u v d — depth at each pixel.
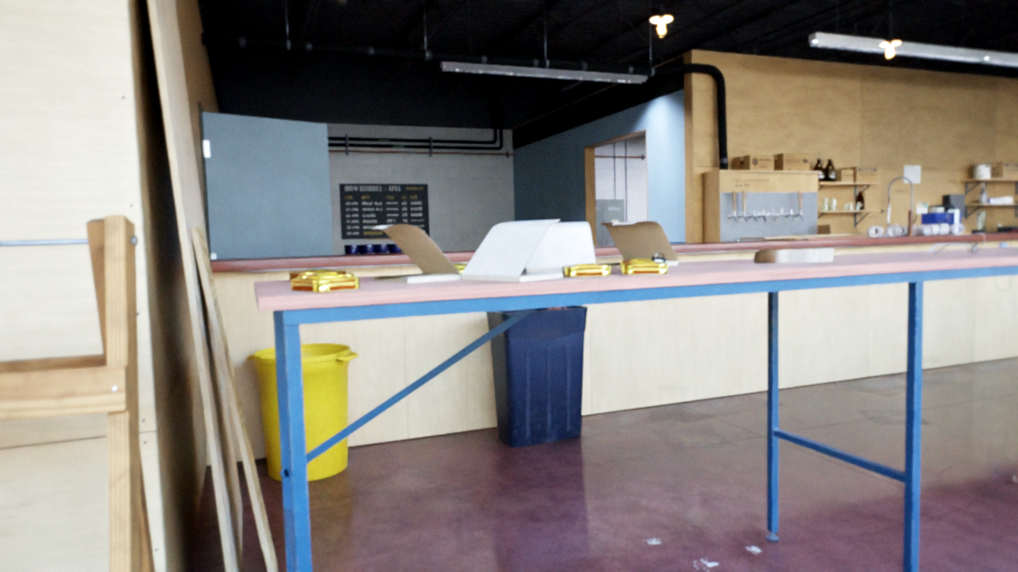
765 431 3.919
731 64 7.400
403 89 11.352
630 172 13.030
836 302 5.102
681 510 2.836
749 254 4.778
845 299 5.133
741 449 3.608
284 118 10.699
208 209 4.794
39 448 1.737
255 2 8.491
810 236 5.492
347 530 2.730
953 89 8.668
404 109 11.379
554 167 10.545
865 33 10.578
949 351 5.584
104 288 1.423
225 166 4.860
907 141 8.429
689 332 4.632
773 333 2.469
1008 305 5.818
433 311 1.410
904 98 8.367
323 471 3.335
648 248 2.133
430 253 1.680
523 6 8.832
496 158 12.024
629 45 10.805
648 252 2.149
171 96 1.988
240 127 4.920
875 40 6.764
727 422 4.126
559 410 3.830
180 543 2.236
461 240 11.879
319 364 3.265
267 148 5.057
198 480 3.040
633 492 3.048
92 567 1.797
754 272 1.697
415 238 1.660
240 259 3.745
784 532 2.602
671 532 2.630
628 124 8.480
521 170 11.792
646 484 3.141
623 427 4.081
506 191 12.130
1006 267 2.054
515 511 2.873
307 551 1.350
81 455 1.772
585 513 2.832
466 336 4.049
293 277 1.751
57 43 1.699
